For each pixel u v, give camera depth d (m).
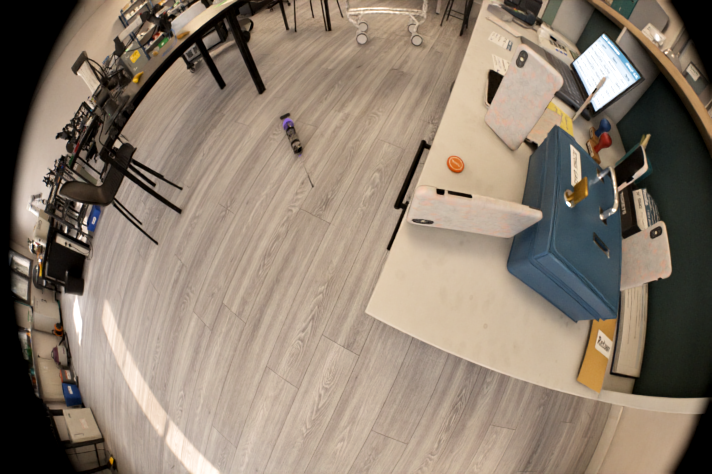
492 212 0.182
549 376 0.187
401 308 0.219
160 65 0.522
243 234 1.030
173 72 1.843
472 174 0.266
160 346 0.824
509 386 0.798
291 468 0.686
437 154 0.274
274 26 1.838
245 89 1.410
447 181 0.262
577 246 0.155
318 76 1.396
